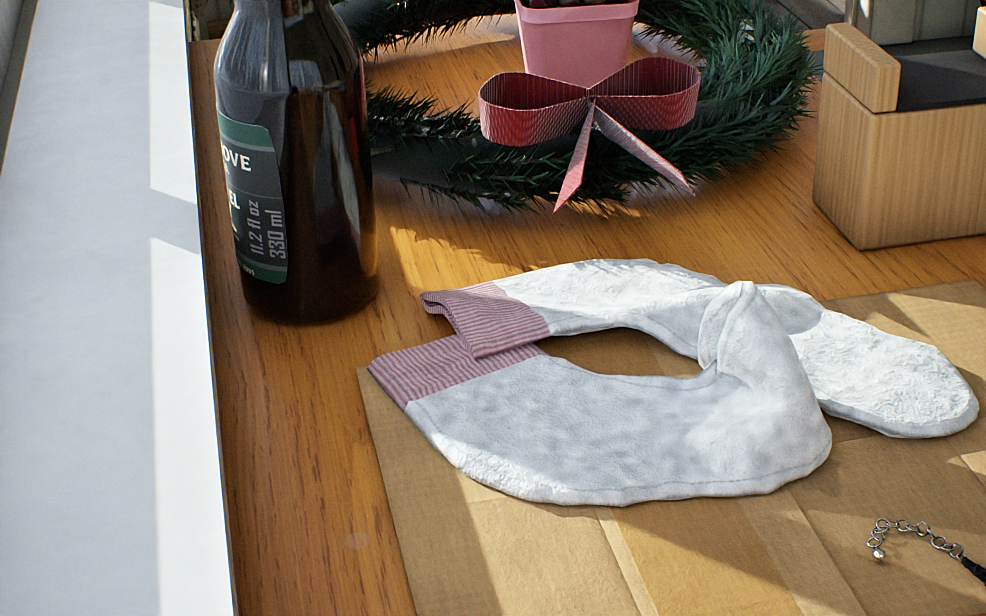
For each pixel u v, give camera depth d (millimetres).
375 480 559
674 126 724
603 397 583
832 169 720
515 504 539
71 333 561
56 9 908
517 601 493
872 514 526
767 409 549
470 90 899
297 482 559
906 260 697
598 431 567
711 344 588
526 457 552
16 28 874
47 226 642
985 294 660
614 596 493
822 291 674
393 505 540
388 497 544
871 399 575
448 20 977
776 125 770
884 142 675
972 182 697
